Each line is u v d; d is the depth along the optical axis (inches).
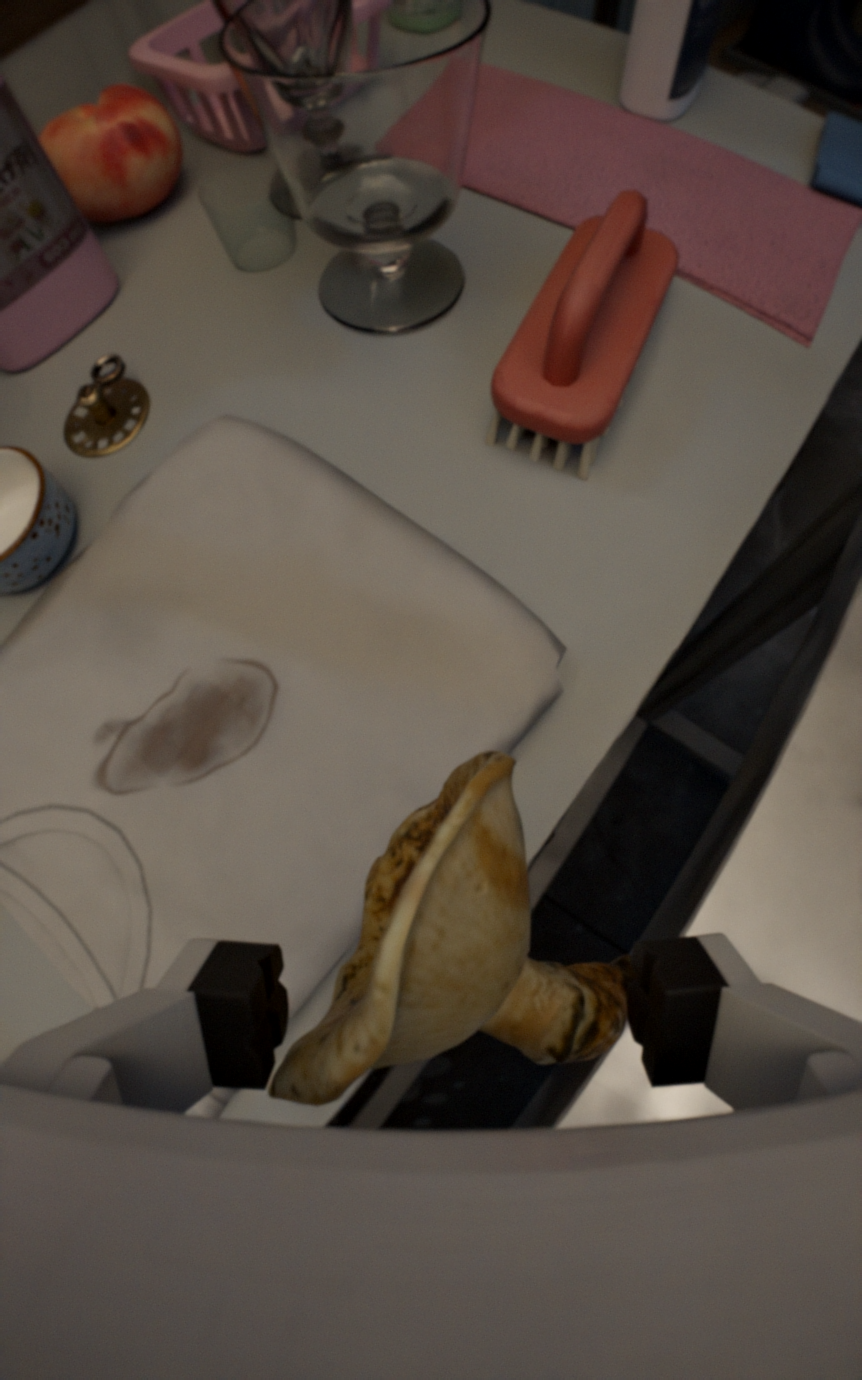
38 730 10.77
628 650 11.19
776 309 12.80
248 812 10.33
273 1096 3.31
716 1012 3.22
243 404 12.73
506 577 11.58
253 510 11.39
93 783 10.63
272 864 10.00
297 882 9.86
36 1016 10.02
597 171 14.11
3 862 10.47
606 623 11.32
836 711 10.17
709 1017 3.23
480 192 14.09
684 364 12.60
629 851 40.61
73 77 13.22
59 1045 2.62
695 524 11.71
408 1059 3.29
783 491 46.17
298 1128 1.98
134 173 12.63
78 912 10.24
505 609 10.63
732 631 22.49
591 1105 8.91
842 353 12.64
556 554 11.65
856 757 9.97
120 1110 1.98
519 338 10.91
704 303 13.02
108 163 12.17
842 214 13.44
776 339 12.75
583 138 14.49
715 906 9.54
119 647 11.04
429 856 2.91
